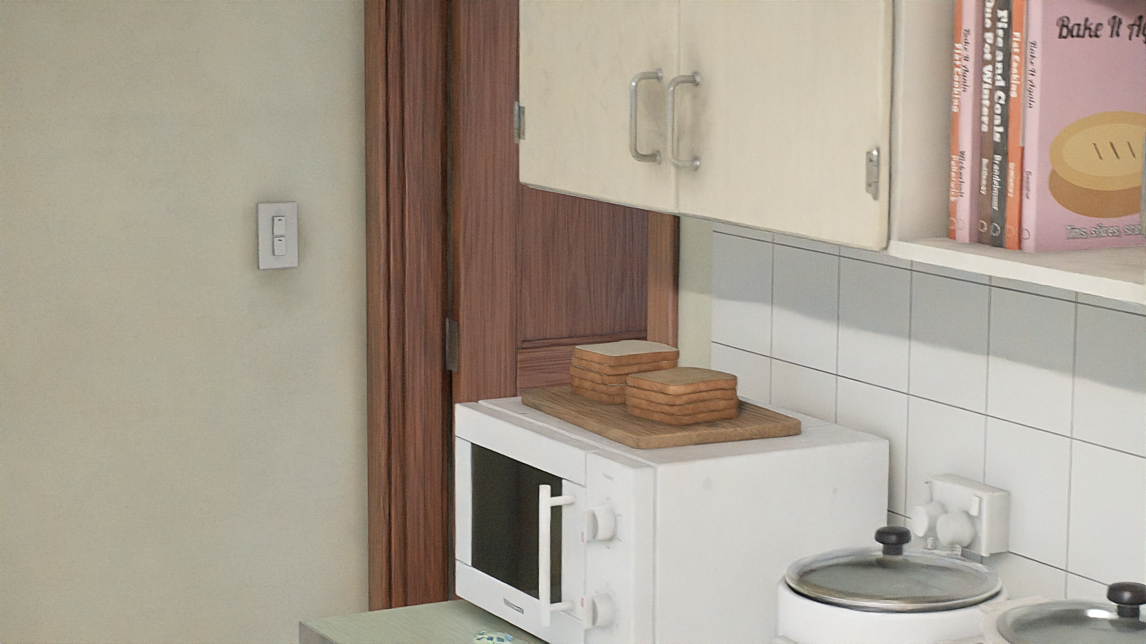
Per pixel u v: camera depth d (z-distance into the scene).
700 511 2.896
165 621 4.356
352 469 4.489
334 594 4.506
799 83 2.674
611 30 3.019
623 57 2.998
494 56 4.368
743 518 2.927
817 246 3.206
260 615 4.441
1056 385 2.810
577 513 2.969
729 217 2.815
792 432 3.029
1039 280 2.378
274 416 4.402
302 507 4.452
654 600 2.887
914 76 2.554
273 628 4.457
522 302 4.474
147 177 4.230
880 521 3.024
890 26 2.545
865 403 3.137
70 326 4.201
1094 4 2.468
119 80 4.184
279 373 4.395
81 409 4.230
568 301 4.517
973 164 2.540
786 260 3.271
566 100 3.130
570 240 4.502
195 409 4.329
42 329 4.178
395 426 4.429
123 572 4.306
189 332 4.304
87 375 4.227
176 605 4.361
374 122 4.361
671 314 3.528
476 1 4.338
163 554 4.337
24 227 4.140
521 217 4.442
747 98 2.766
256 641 4.444
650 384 3.032
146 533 4.317
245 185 4.317
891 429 3.092
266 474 4.410
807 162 2.671
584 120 3.093
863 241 2.591
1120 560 2.735
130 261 4.236
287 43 4.319
